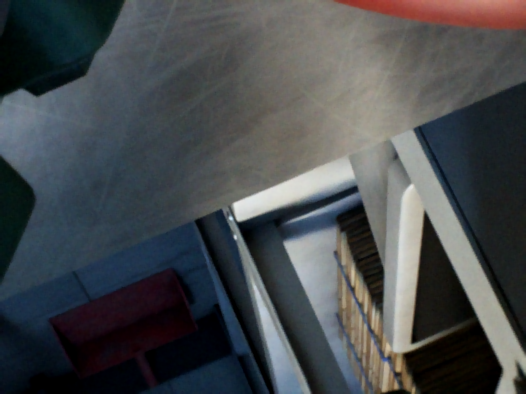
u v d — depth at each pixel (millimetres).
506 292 375
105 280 2810
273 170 303
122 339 3068
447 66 292
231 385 3186
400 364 1417
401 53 278
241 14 240
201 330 3231
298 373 1291
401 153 421
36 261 295
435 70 292
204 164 287
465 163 388
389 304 1125
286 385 1886
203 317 3242
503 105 393
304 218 1369
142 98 252
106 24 50
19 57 51
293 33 253
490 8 123
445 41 281
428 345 1351
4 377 3068
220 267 2295
